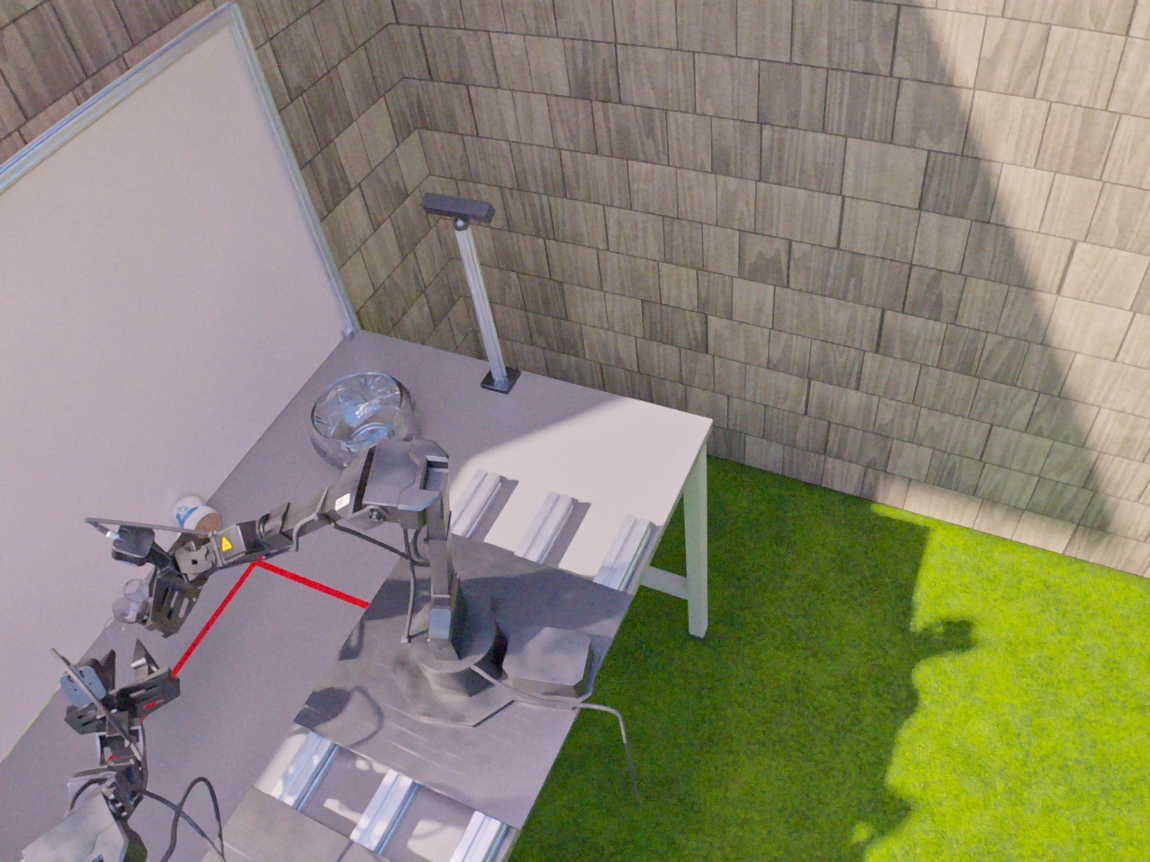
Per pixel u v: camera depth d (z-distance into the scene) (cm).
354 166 197.1
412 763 120.7
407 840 118.0
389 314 224.3
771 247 193.3
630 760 134.7
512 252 231.4
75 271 125.6
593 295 229.7
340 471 164.3
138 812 124.1
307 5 170.5
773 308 205.8
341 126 189.6
